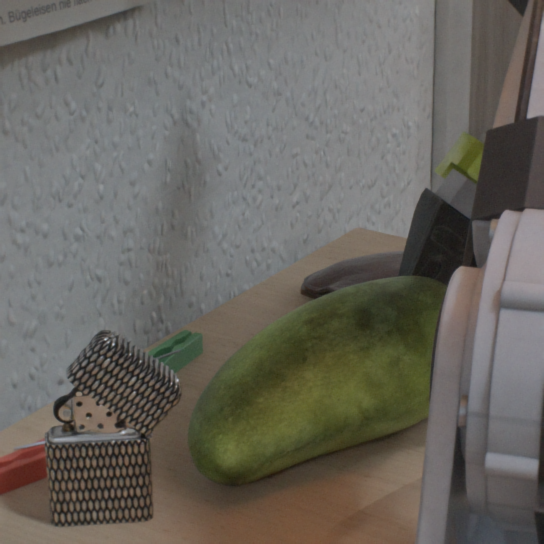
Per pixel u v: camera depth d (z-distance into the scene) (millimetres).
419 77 965
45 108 681
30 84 670
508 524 390
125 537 590
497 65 1386
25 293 695
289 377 618
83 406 582
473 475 365
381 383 623
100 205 727
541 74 417
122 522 599
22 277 691
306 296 805
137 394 580
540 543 375
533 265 361
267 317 781
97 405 582
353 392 620
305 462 643
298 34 840
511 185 392
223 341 755
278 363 623
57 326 718
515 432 355
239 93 804
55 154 693
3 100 658
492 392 354
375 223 955
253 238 843
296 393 614
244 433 604
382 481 628
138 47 727
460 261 704
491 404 355
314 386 617
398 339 633
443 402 373
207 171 794
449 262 703
